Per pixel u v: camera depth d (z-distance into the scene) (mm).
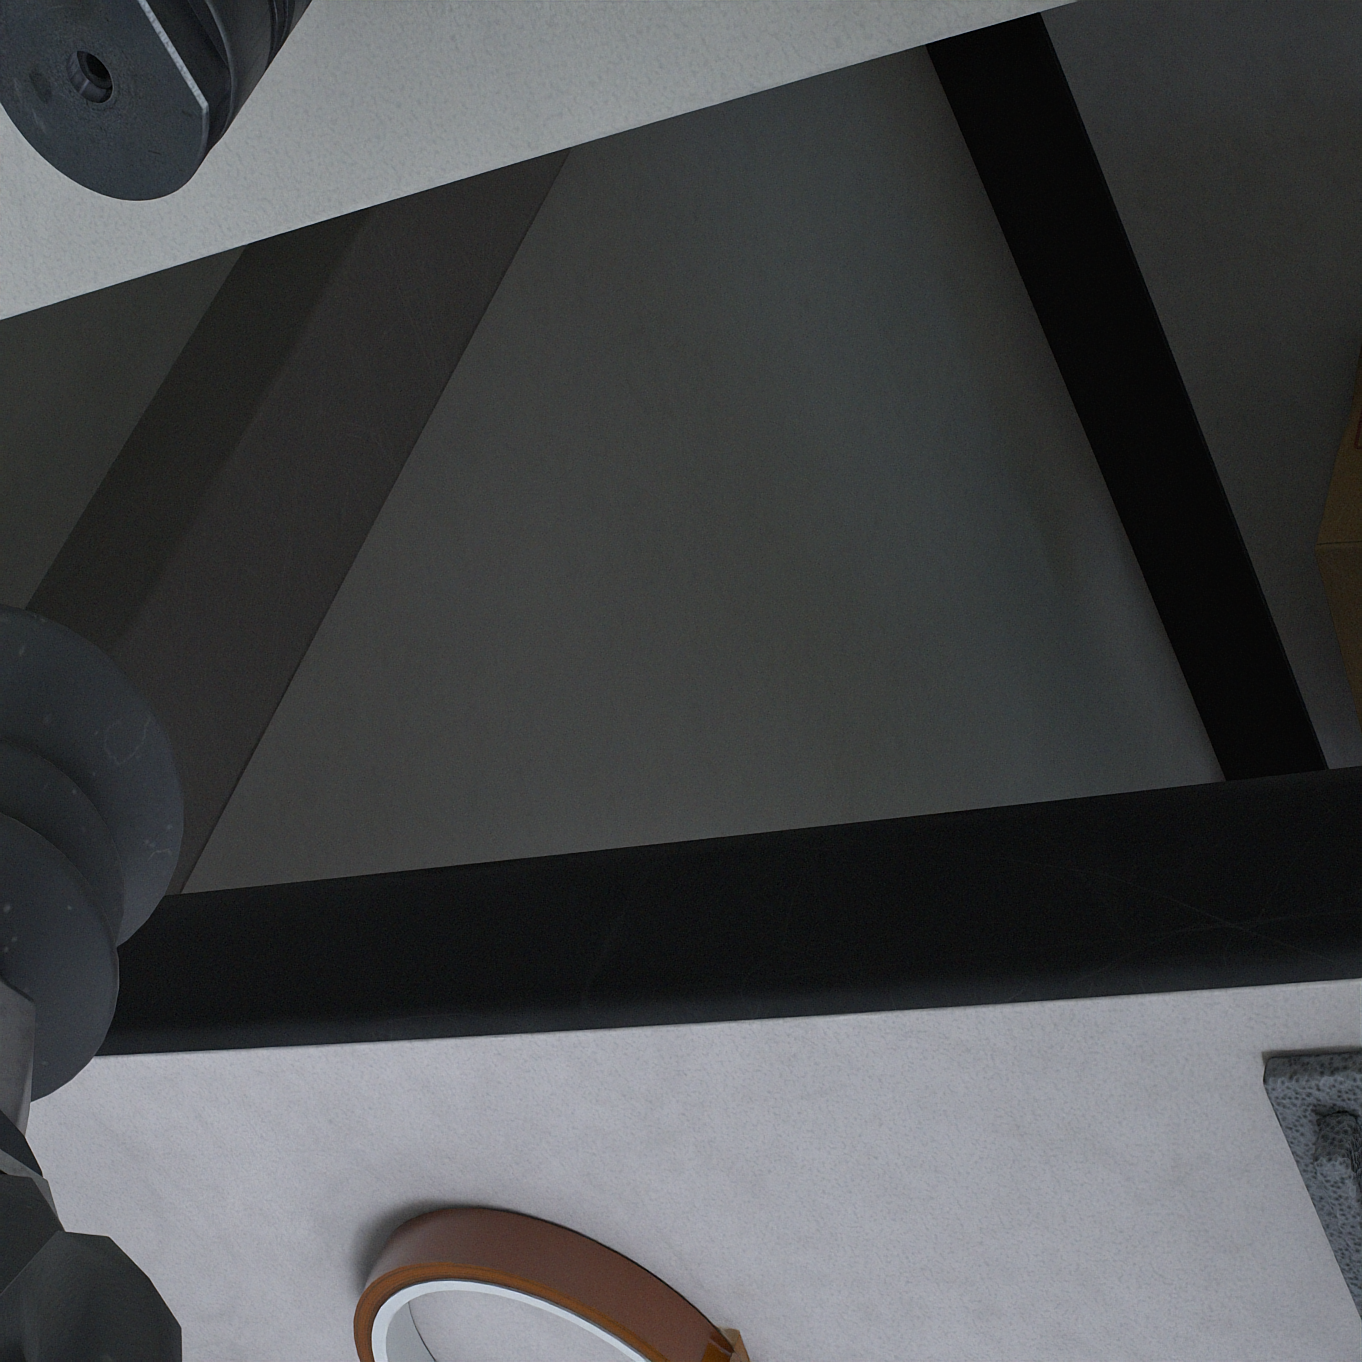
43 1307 106
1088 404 1359
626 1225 410
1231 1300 365
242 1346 485
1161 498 1426
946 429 1233
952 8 254
